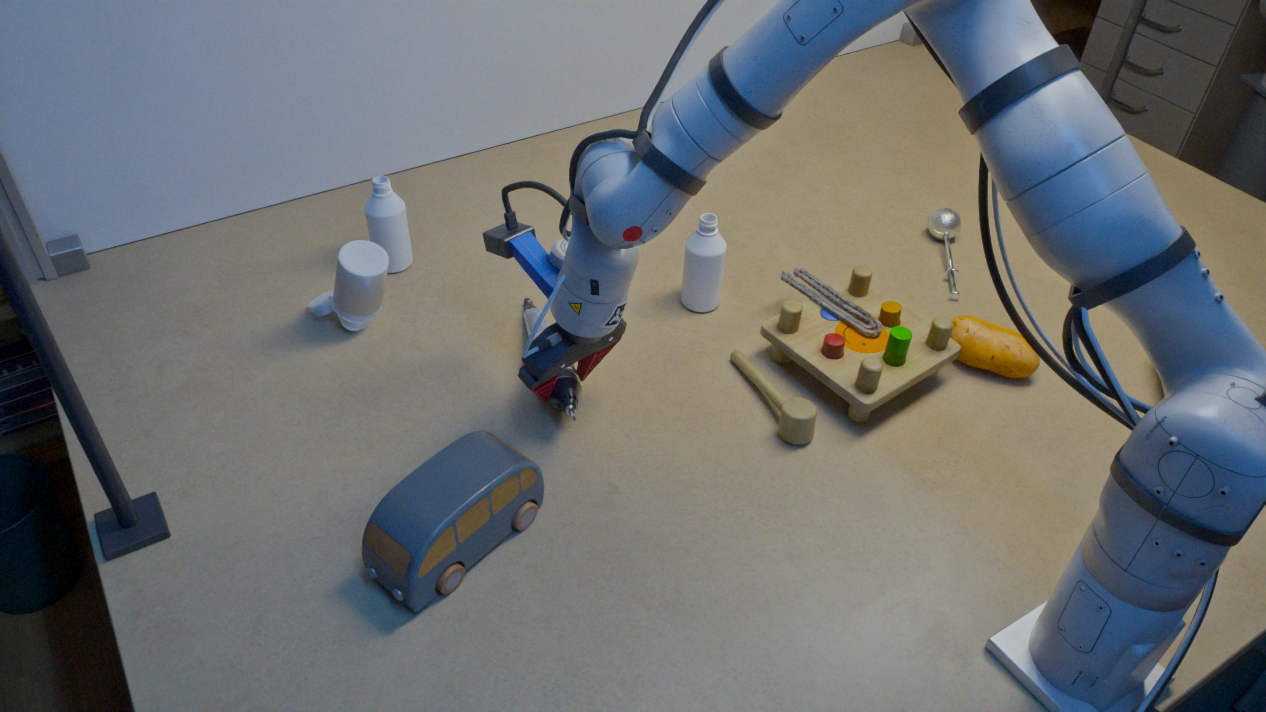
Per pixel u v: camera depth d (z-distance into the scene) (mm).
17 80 1151
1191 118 3011
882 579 954
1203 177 1573
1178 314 691
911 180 1536
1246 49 2929
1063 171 667
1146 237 664
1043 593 948
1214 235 1444
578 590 933
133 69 1213
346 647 878
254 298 1256
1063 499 1040
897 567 965
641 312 1260
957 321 1182
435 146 1514
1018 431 1117
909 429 1113
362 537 972
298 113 1362
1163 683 824
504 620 905
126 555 946
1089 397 757
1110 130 667
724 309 1271
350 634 888
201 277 1286
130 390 1120
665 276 1321
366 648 878
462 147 1542
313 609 907
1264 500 650
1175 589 732
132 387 1124
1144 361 1218
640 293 1291
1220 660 897
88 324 1206
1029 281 1340
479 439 953
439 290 1281
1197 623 812
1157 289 683
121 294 1253
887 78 1816
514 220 1038
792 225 1427
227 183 1366
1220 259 1396
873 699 856
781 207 1463
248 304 1246
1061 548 990
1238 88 3051
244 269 1302
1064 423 1129
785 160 1571
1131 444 700
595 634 897
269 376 1146
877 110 1715
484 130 1545
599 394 1141
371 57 1372
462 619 904
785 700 853
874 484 1048
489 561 955
